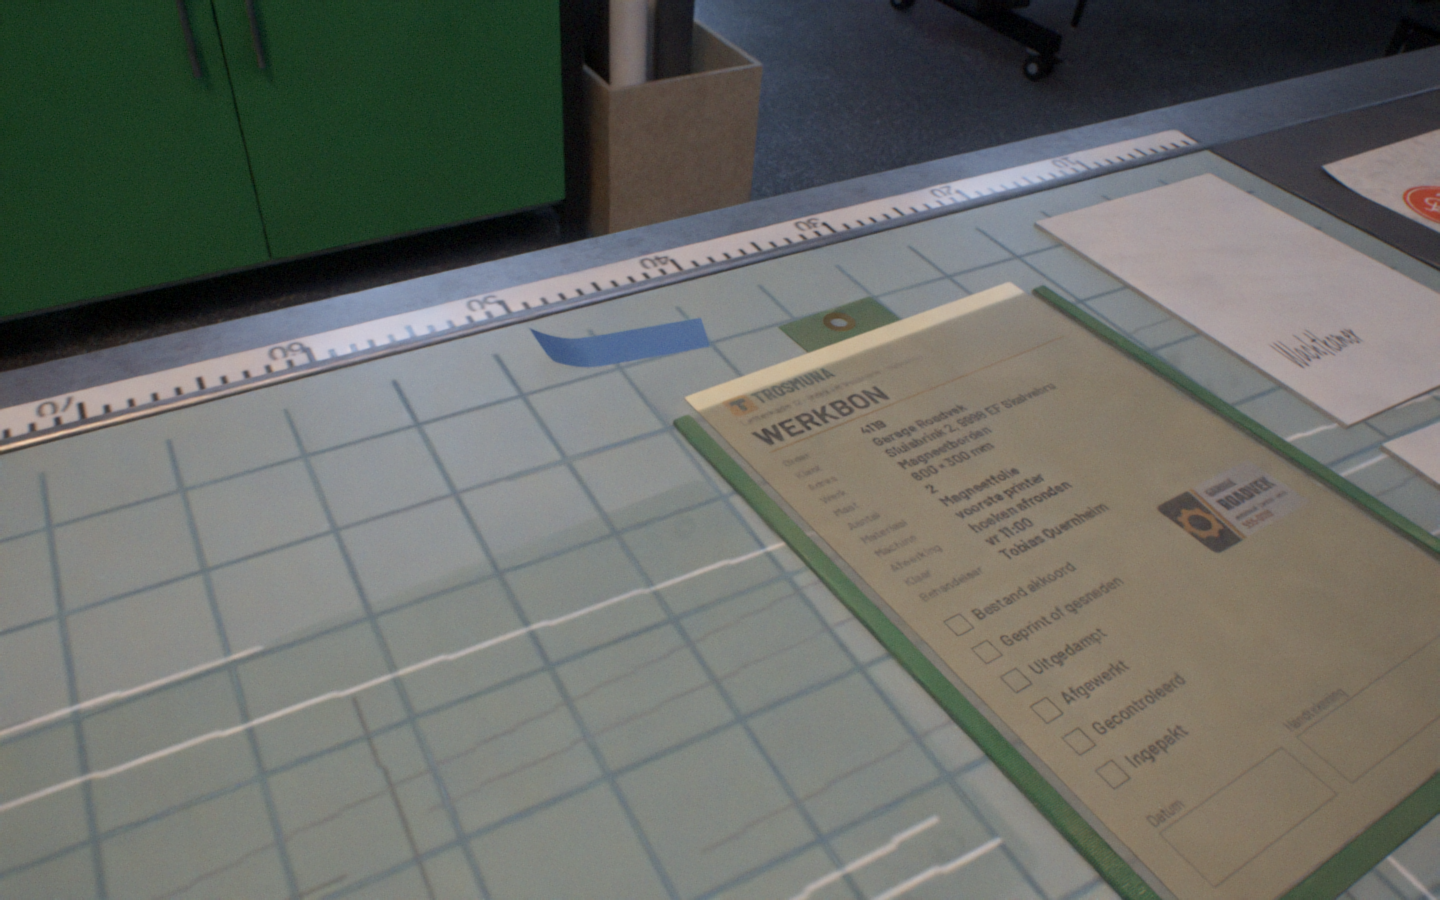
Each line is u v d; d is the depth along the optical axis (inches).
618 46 83.04
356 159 74.29
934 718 15.16
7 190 65.28
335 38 68.92
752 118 90.13
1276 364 21.71
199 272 73.85
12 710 14.73
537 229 94.19
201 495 17.98
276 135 70.80
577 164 82.67
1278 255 25.00
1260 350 22.07
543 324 22.05
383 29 69.97
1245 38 136.08
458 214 80.45
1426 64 34.79
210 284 85.91
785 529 17.66
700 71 95.79
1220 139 29.93
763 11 137.04
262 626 15.96
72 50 62.52
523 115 78.16
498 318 22.15
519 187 81.50
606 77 88.23
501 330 21.83
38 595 16.25
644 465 18.93
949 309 22.88
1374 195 27.67
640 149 86.80
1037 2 143.41
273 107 69.66
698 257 24.20
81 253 69.47
